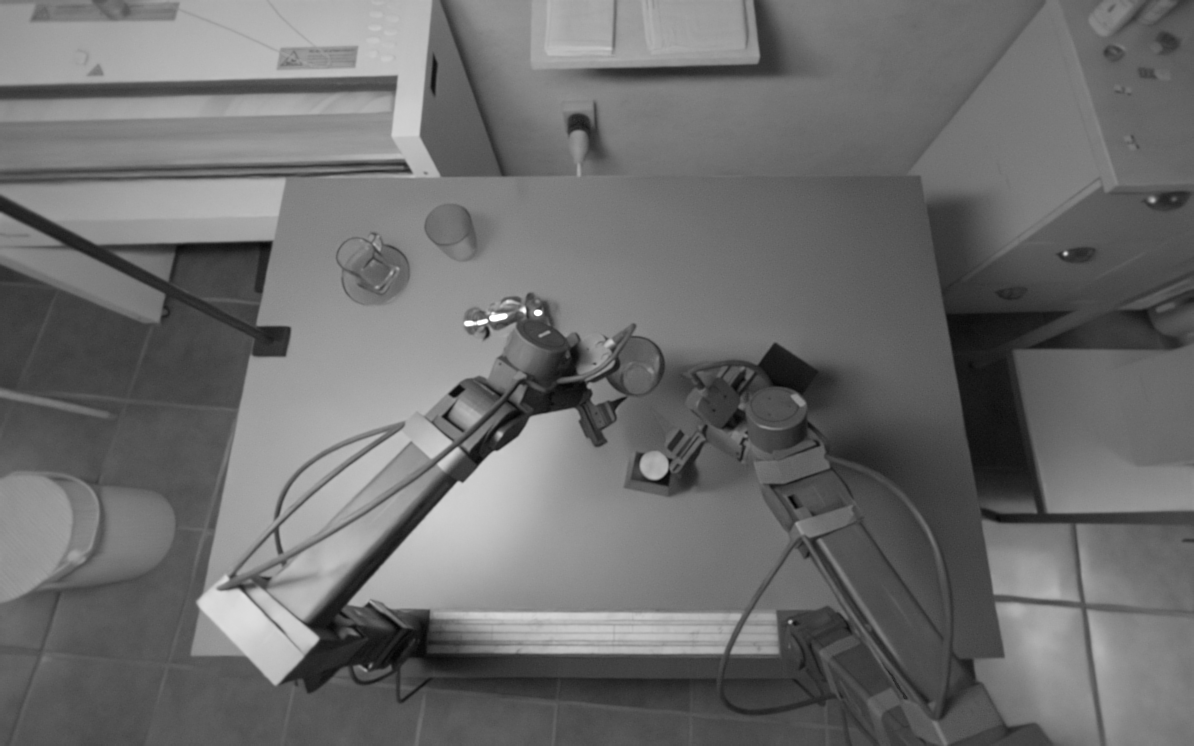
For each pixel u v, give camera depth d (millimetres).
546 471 899
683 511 879
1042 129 1277
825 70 1453
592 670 819
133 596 1696
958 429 912
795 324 966
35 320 1956
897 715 495
